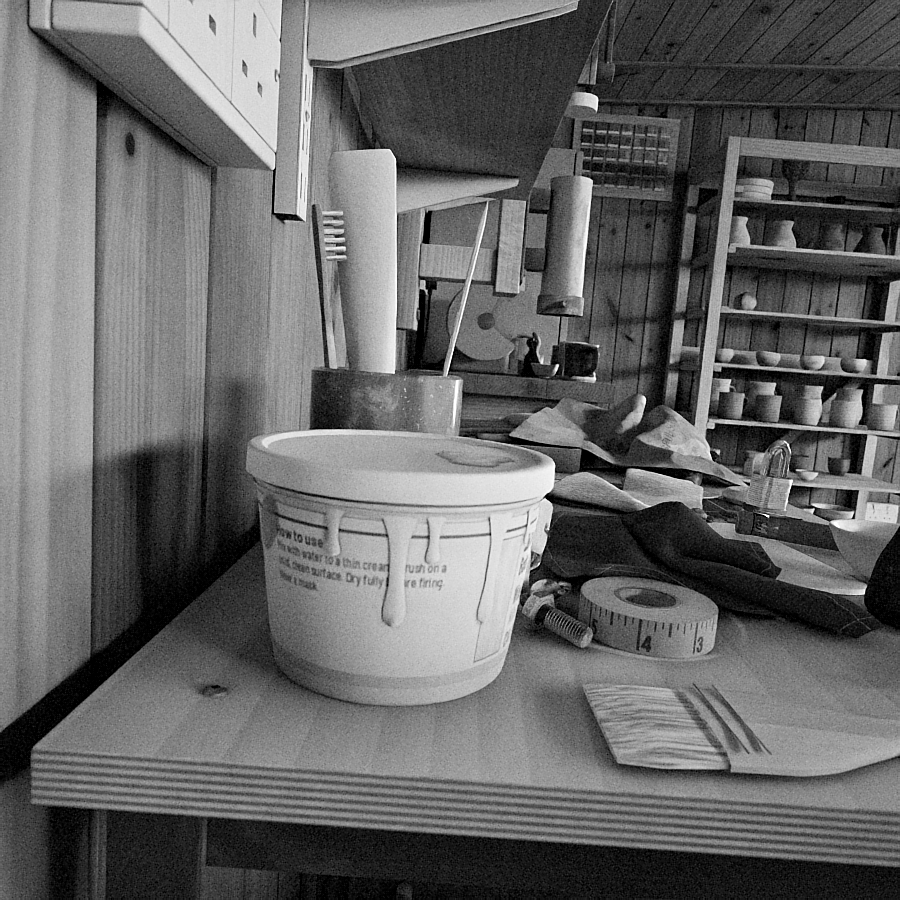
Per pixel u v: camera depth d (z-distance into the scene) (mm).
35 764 200
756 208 2691
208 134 292
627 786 203
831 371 2873
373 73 625
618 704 240
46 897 247
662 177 2803
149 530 311
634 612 303
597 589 330
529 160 855
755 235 2847
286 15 454
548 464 257
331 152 646
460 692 247
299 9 453
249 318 434
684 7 2028
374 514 220
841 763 215
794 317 2651
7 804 220
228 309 394
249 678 251
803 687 279
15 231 203
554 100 656
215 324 374
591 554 426
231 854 223
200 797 201
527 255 1303
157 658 261
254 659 267
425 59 587
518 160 858
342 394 353
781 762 212
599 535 438
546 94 643
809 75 2484
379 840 222
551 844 221
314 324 628
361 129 806
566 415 950
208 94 253
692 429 909
